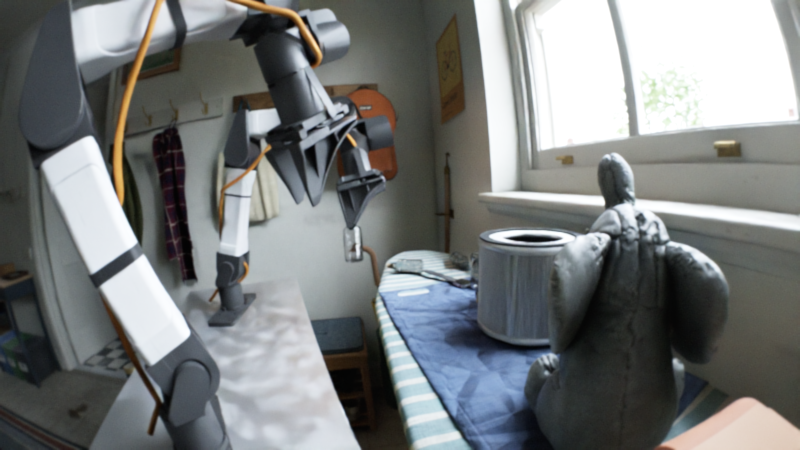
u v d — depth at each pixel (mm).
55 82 103
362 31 1404
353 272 1536
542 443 224
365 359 1195
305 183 340
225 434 255
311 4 1328
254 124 588
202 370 215
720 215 236
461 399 311
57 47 96
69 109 119
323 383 392
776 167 204
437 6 1229
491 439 242
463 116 1114
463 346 433
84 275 1544
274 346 495
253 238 1415
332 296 1528
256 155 634
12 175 901
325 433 291
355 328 1359
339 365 1180
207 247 1367
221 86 1290
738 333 213
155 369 186
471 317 532
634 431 141
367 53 1424
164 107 1227
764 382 156
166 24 183
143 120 1188
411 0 1430
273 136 328
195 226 1342
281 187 1419
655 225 190
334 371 1412
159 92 1208
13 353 725
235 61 1288
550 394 215
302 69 306
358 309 1562
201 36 231
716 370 237
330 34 325
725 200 304
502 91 912
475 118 1010
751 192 254
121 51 161
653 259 178
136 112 1186
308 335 544
